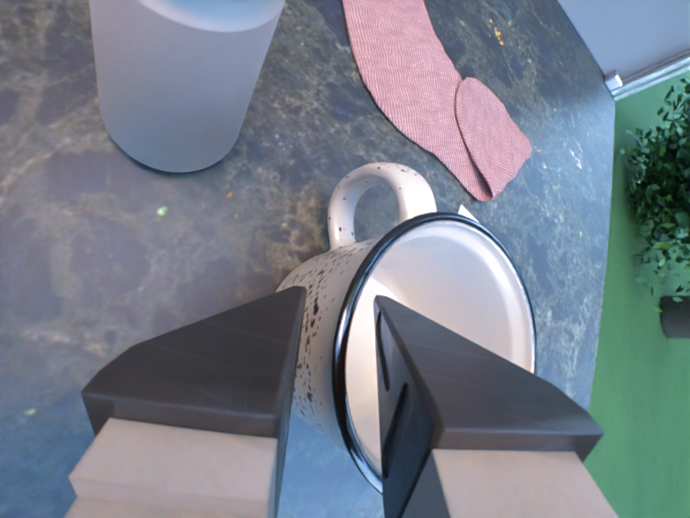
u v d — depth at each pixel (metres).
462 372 0.056
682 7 0.345
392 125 0.205
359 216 0.182
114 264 0.120
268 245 0.154
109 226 0.121
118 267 0.121
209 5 0.065
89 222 0.117
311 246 0.165
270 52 0.167
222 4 0.066
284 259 0.157
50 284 0.109
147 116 0.095
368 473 0.078
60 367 0.107
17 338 0.102
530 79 0.315
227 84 0.089
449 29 0.253
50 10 0.117
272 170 0.159
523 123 0.293
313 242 0.166
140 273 0.125
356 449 0.077
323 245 0.169
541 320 0.265
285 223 0.159
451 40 0.252
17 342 0.101
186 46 0.070
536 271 0.270
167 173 0.134
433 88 0.226
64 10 0.119
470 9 0.276
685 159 2.112
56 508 0.100
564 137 0.337
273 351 0.055
